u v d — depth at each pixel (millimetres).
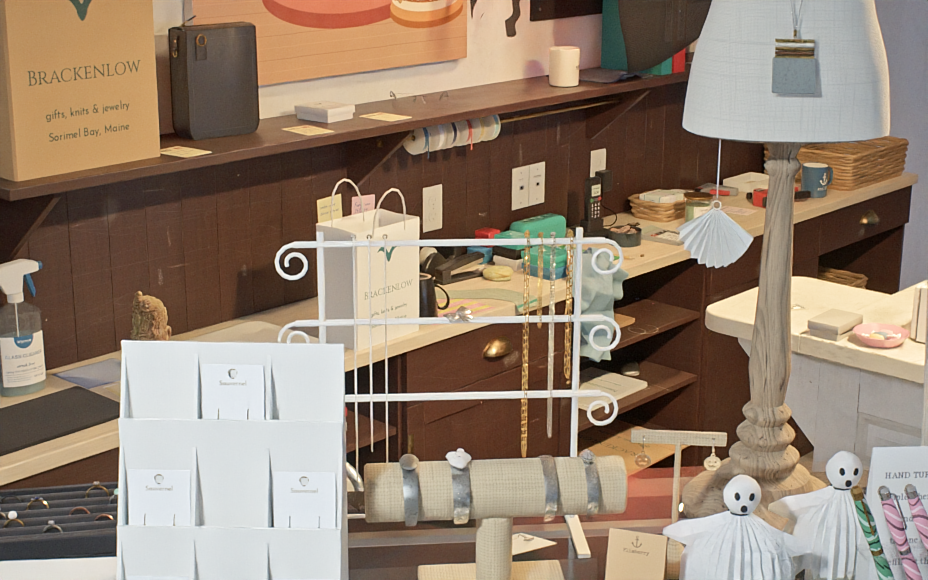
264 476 1186
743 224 4309
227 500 1192
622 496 1257
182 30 3064
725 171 4832
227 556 1181
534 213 4131
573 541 1398
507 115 3966
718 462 1318
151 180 3142
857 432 2747
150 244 3172
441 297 3555
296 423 1173
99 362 3089
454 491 1238
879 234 5154
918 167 5908
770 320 1404
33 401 2844
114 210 3087
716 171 4791
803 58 1280
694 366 4280
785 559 1279
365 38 3490
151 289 3196
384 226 3163
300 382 1188
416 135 3528
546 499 1244
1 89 2644
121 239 3114
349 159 3547
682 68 4131
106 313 3121
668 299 4296
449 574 1314
